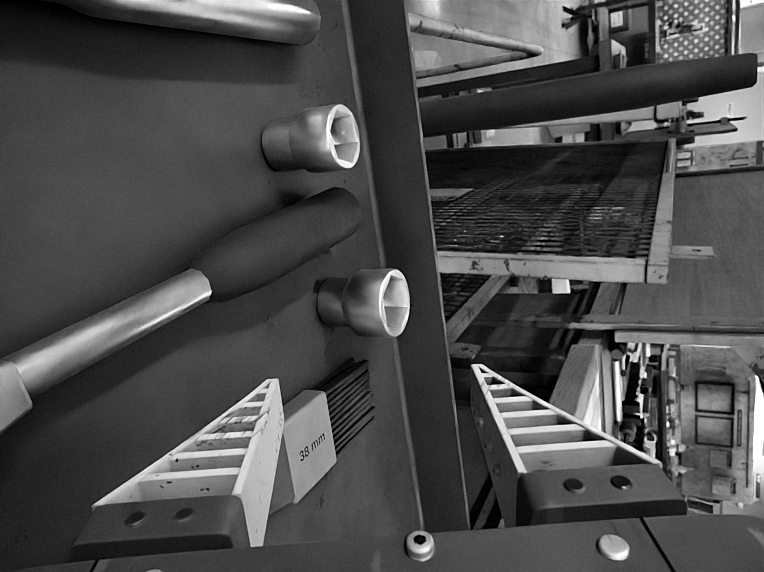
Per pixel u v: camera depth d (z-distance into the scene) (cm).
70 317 16.9
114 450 18.1
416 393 36.4
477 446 81.9
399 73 30.6
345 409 28.6
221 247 20.2
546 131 477.0
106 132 17.9
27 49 15.8
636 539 11.5
